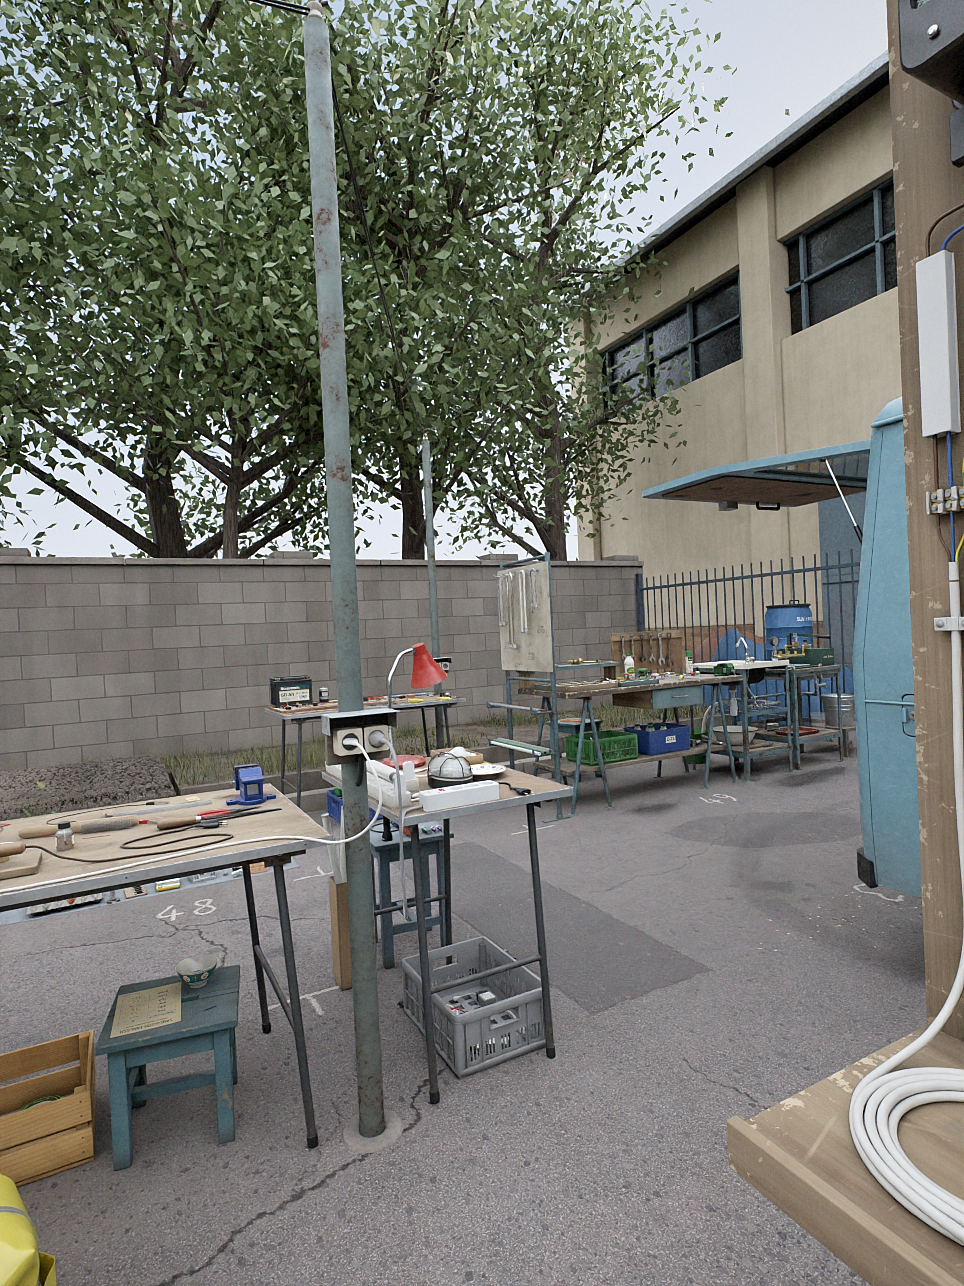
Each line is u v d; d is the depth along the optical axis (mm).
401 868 1512
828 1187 479
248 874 2087
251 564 6656
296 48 8236
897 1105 557
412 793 1915
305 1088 1613
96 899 3244
